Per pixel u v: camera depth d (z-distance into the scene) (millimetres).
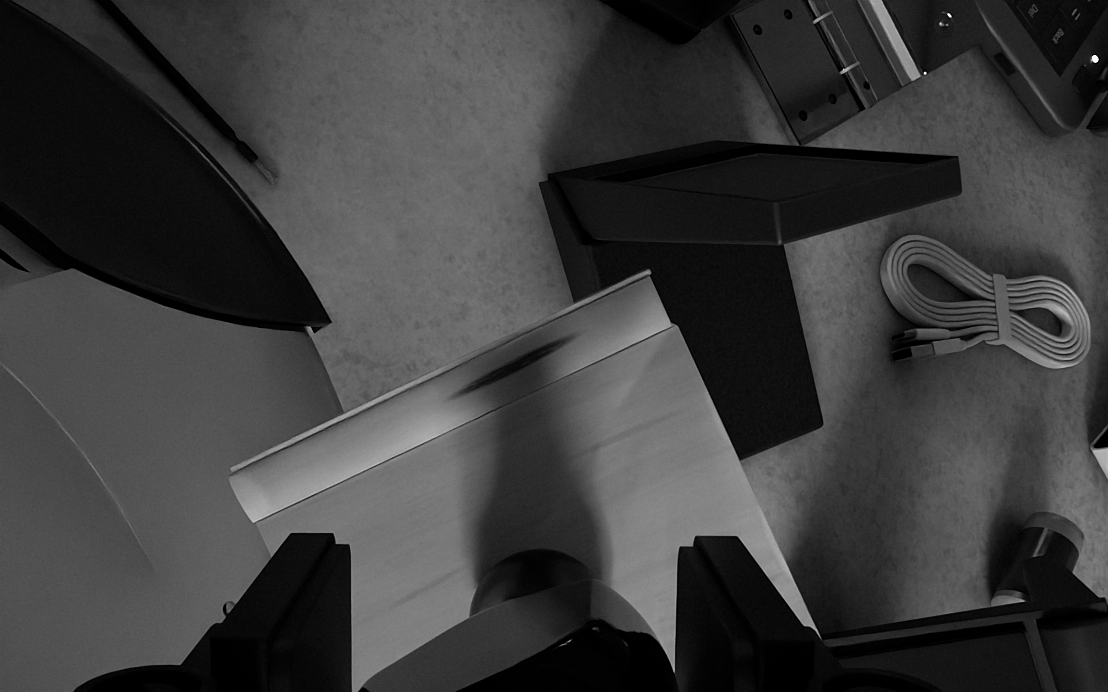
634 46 469
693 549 138
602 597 128
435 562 185
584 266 414
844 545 470
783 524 457
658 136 466
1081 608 371
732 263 444
